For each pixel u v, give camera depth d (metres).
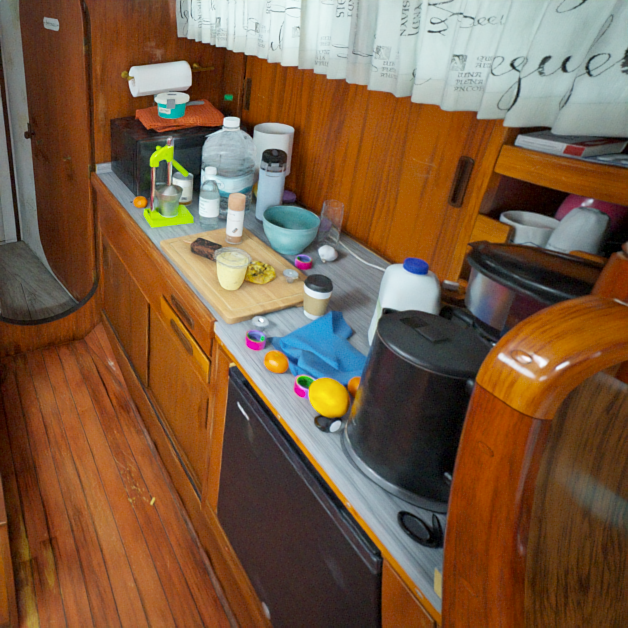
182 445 1.770
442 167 1.293
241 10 1.581
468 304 0.998
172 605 1.531
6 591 1.434
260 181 1.690
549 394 0.574
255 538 1.281
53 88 2.395
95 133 2.153
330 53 1.238
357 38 1.162
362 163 1.541
